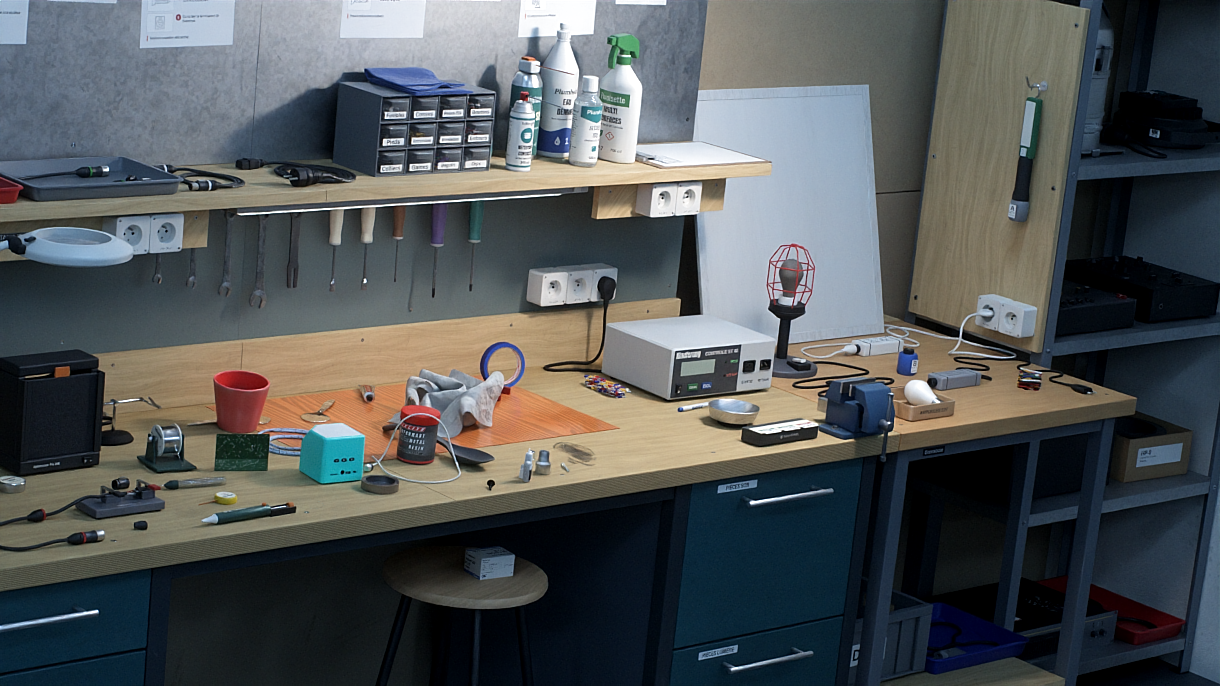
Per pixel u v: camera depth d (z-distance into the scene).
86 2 5.404
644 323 6.337
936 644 6.926
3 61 5.318
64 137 5.443
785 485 5.973
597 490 5.572
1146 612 7.657
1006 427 6.362
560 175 5.956
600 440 5.833
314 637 6.272
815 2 6.816
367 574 6.329
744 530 5.924
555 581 6.074
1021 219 6.806
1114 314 7.083
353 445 5.361
